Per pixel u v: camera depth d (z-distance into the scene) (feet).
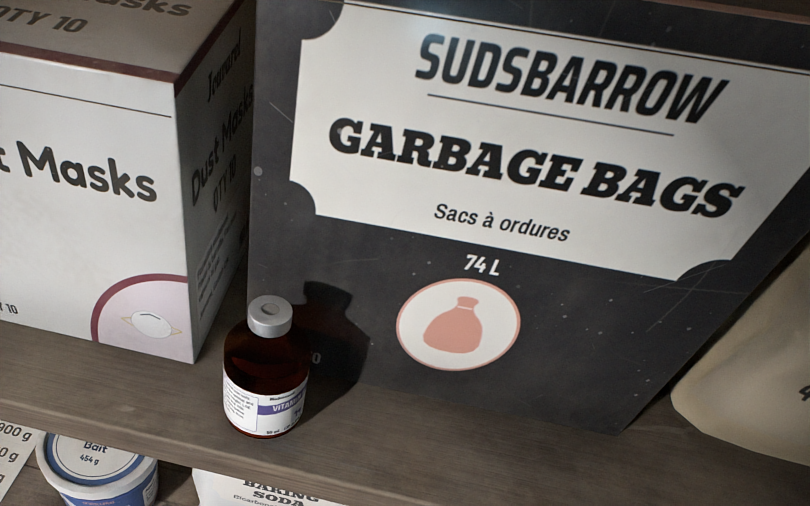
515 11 0.621
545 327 0.933
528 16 0.622
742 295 0.816
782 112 0.639
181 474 2.168
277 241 0.916
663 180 0.721
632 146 0.699
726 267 0.790
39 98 0.780
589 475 1.044
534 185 0.760
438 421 1.093
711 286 0.816
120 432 1.056
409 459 1.044
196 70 0.781
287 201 0.857
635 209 0.756
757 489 1.045
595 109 0.677
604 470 1.051
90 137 0.807
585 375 0.992
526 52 0.648
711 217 0.743
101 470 1.827
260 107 0.759
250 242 0.929
